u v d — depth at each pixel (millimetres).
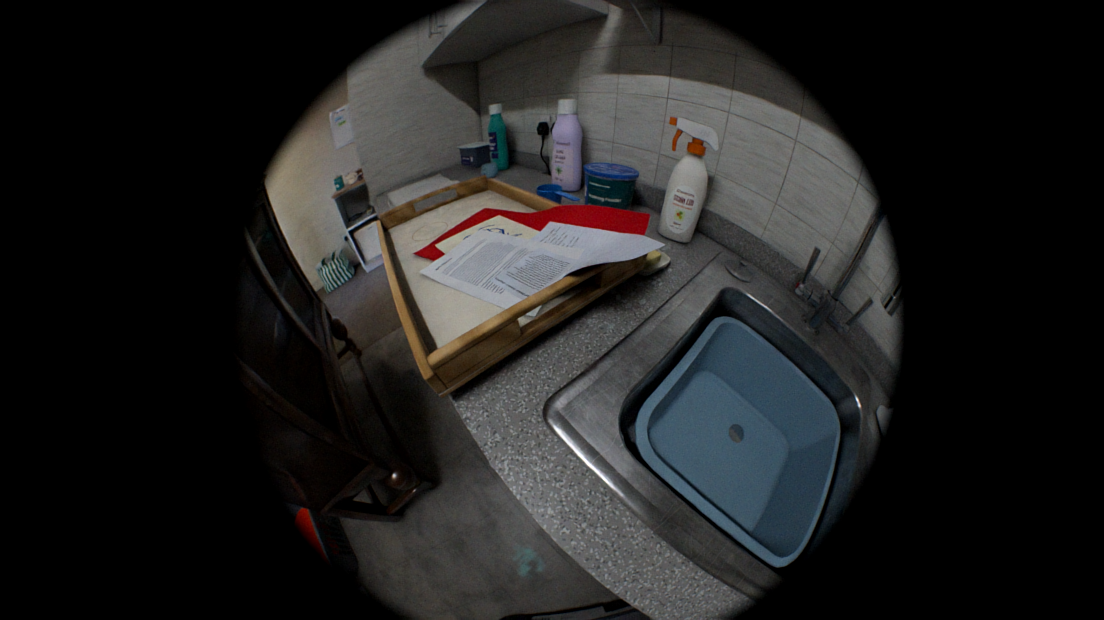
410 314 241
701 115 334
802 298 357
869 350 225
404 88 549
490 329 203
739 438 354
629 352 273
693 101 323
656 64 308
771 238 373
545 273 317
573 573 624
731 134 315
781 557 113
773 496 256
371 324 1448
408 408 1074
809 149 200
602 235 347
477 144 854
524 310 219
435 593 468
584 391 240
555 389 244
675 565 123
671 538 140
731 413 390
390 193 780
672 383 297
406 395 1122
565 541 147
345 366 1195
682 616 81
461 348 190
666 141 437
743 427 368
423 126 755
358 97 424
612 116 489
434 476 865
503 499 836
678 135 319
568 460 196
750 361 373
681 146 418
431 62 475
